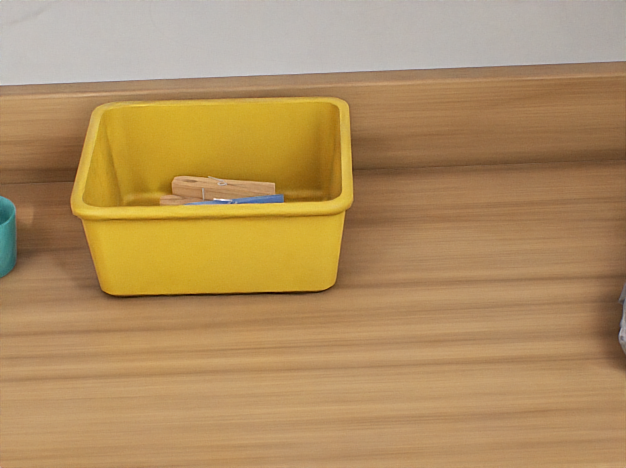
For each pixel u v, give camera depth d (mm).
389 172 1257
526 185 1234
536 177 1244
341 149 1130
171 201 1199
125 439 986
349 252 1160
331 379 1032
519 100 1241
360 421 995
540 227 1182
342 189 1083
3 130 1238
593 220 1189
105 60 1238
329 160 1207
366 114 1242
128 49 1234
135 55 1237
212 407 1010
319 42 1237
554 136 1257
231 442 981
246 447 976
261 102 1195
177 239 1083
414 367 1041
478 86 1234
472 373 1034
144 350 1064
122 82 1240
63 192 1243
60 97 1226
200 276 1102
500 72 1238
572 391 1015
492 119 1248
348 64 1247
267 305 1105
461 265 1142
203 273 1100
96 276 1141
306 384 1028
